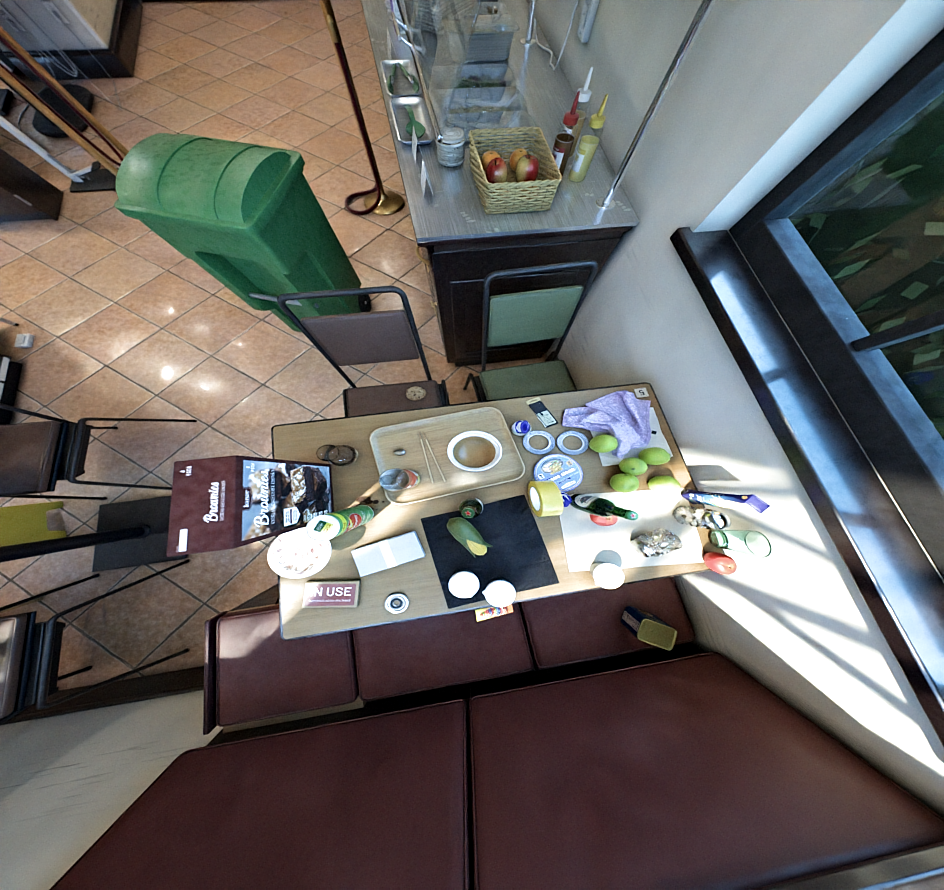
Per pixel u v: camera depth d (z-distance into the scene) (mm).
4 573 1208
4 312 1549
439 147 718
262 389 1474
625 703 651
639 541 604
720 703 624
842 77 370
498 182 710
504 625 837
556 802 487
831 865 384
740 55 459
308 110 2083
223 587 1221
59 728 910
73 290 1600
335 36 1128
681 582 885
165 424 1407
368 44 2330
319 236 1079
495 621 839
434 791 529
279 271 984
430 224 705
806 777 476
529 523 648
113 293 1603
